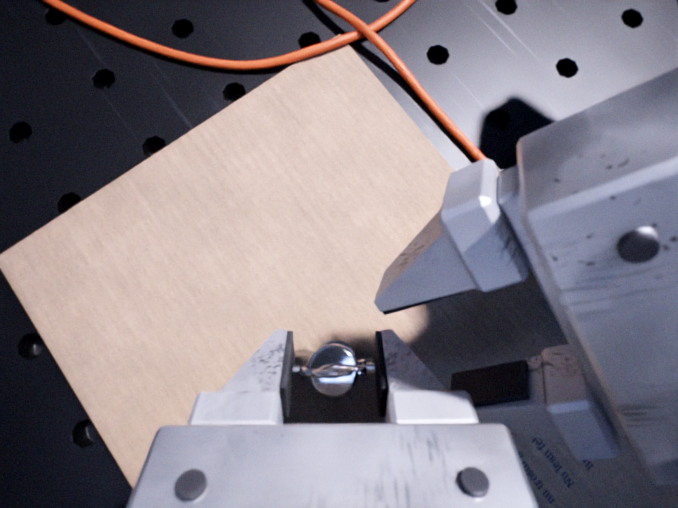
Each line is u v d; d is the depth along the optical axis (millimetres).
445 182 224
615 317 84
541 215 78
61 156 229
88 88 237
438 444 98
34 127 232
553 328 210
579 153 86
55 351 205
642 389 91
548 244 80
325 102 232
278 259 215
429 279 107
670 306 79
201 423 112
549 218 77
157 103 236
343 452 96
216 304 211
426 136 233
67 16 246
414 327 209
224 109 231
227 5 248
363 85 235
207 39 244
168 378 204
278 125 229
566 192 77
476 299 212
